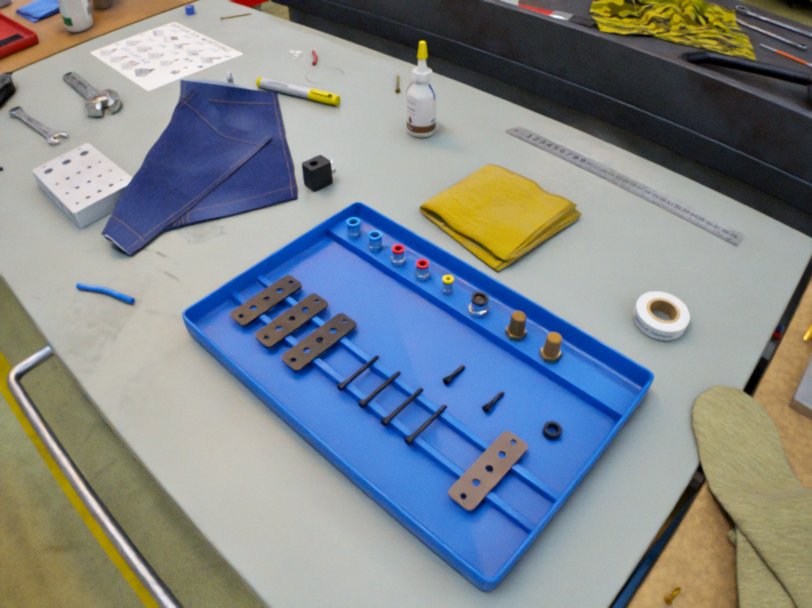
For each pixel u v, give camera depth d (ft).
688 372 1.638
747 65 2.812
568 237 2.052
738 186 2.542
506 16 2.800
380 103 2.730
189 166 2.327
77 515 4.264
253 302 1.780
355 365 1.651
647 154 2.791
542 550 1.293
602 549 1.289
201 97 2.509
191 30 3.456
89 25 3.583
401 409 1.513
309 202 2.196
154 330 1.758
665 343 1.714
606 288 1.877
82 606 3.774
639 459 1.449
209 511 1.359
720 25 3.331
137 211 2.049
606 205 2.183
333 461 1.418
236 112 2.619
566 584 1.236
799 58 3.145
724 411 1.514
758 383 1.667
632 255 1.988
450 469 1.404
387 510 1.342
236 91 2.620
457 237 2.039
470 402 1.564
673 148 2.574
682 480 1.403
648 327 1.715
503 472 1.387
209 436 1.504
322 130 2.561
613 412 1.506
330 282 1.881
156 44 3.322
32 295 1.864
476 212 2.066
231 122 2.588
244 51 3.194
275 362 1.659
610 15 3.395
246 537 1.316
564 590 1.226
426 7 3.100
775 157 2.259
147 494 4.417
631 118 2.643
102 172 2.239
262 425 1.530
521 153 2.428
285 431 1.518
